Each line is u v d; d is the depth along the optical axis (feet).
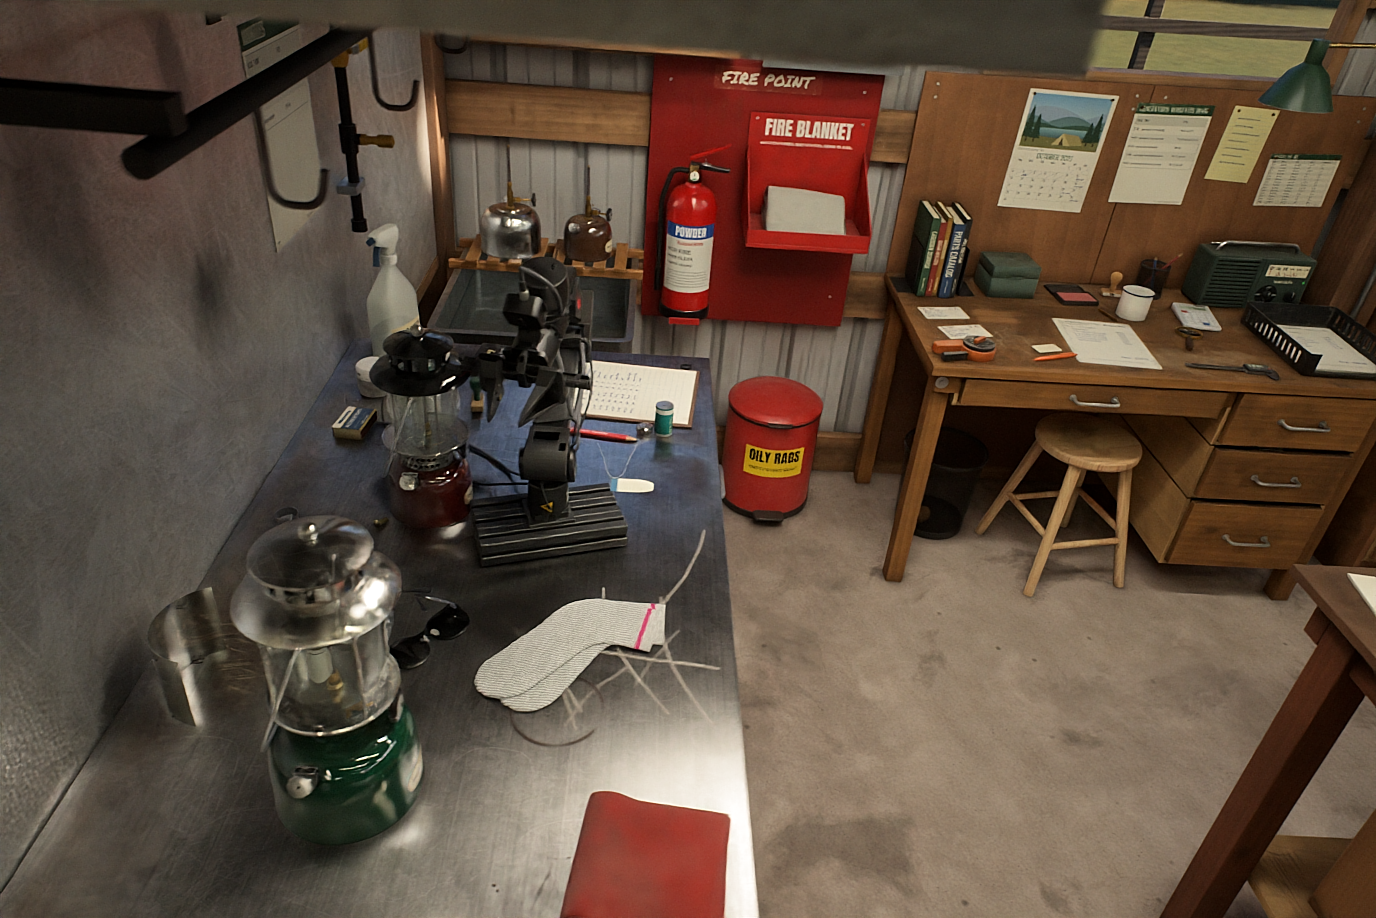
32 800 3.279
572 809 3.530
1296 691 5.365
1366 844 5.475
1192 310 9.222
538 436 4.608
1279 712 5.492
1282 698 8.464
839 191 9.219
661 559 4.790
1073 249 9.593
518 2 0.706
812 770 7.425
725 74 8.643
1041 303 9.277
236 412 4.735
